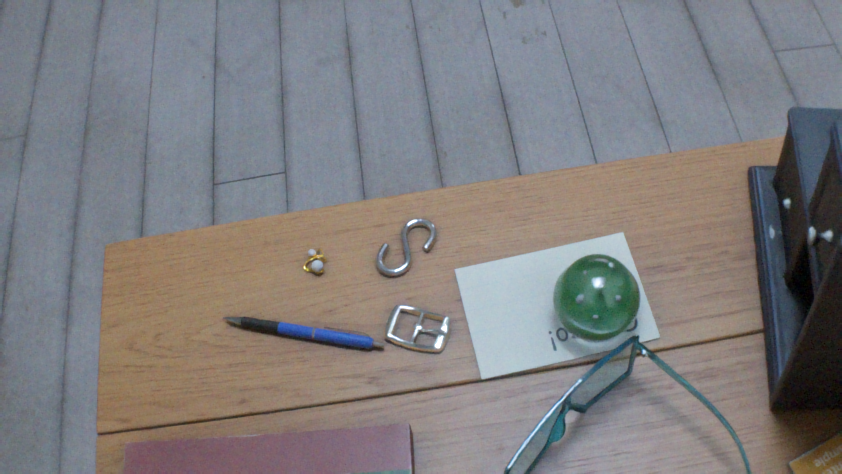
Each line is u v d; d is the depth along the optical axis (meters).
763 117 1.810
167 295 0.855
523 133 1.848
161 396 0.802
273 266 0.859
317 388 0.791
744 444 0.724
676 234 0.831
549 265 0.828
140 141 1.947
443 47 1.989
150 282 0.864
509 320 0.804
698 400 0.748
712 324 0.782
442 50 1.985
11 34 2.189
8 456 1.600
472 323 0.806
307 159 1.871
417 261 0.845
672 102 1.851
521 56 1.954
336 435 0.744
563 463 0.735
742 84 1.859
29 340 1.723
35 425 1.628
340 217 0.879
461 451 0.749
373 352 0.803
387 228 0.867
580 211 0.854
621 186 0.864
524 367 0.780
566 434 0.747
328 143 1.886
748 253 0.813
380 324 0.817
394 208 0.877
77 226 1.850
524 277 0.824
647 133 1.818
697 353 0.770
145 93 2.019
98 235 1.832
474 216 0.863
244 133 1.925
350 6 2.085
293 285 0.846
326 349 0.810
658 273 0.813
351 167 1.849
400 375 0.790
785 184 0.783
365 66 1.984
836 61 1.869
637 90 1.876
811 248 0.680
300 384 0.795
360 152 1.865
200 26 2.109
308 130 1.909
